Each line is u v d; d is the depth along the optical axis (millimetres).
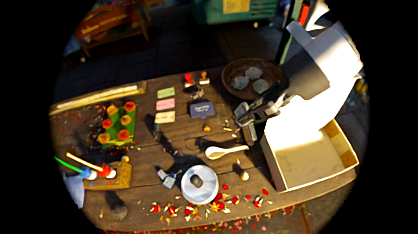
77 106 772
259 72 742
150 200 473
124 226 423
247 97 636
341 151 476
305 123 497
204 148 572
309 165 490
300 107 429
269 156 486
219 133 612
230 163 529
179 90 779
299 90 194
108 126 647
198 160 546
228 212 436
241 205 445
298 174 477
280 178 421
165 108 710
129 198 479
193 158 552
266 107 204
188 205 458
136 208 459
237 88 735
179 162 548
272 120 454
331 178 455
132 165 553
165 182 493
